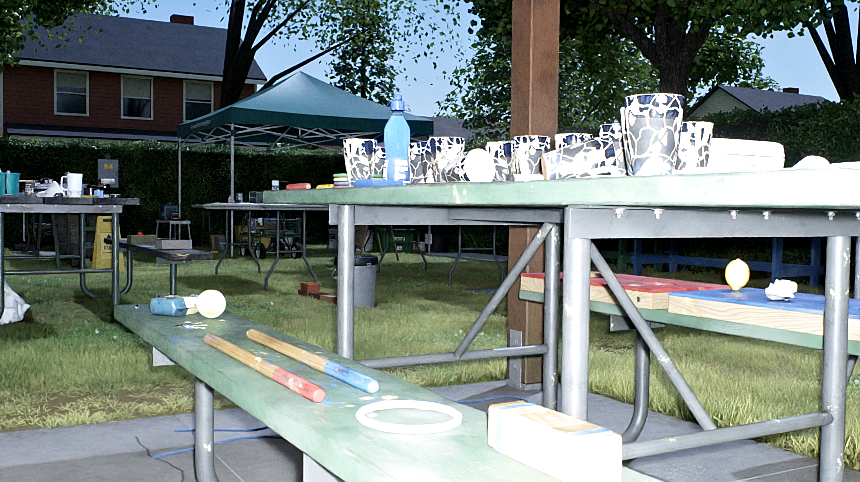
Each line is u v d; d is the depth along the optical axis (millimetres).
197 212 14736
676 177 1057
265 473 2302
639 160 1228
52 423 2793
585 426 859
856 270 2704
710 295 2162
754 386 3445
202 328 1847
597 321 5346
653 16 11026
